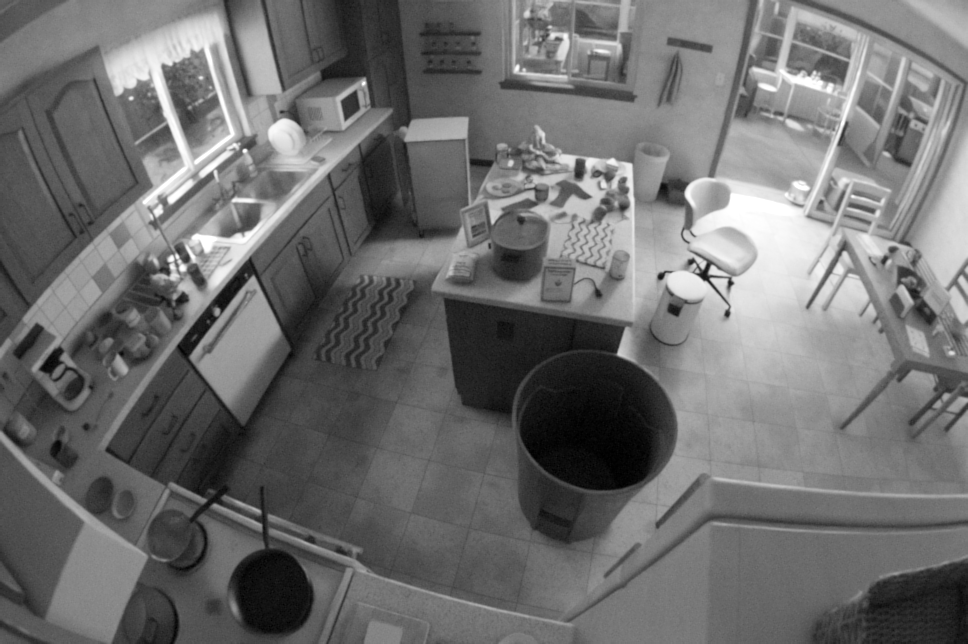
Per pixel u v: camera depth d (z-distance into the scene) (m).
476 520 2.073
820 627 0.333
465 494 2.168
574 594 1.806
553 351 1.998
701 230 3.657
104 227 1.516
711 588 0.401
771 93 5.919
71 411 1.431
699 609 0.404
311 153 2.853
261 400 2.571
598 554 1.928
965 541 0.350
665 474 2.187
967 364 1.621
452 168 3.162
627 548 1.937
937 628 0.278
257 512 1.352
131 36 1.505
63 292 1.560
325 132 3.112
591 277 1.884
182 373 1.813
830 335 2.785
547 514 1.530
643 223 3.722
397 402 2.556
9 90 0.972
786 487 0.475
